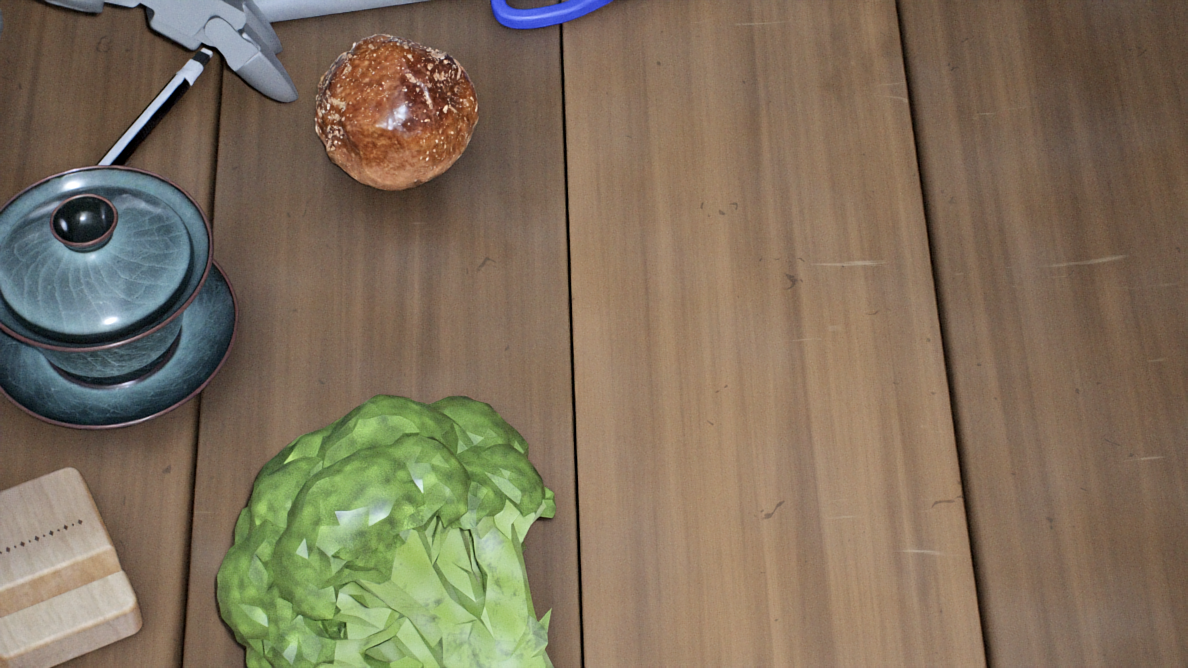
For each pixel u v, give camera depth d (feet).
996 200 4.140
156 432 3.917
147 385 3.926
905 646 3.671
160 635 3.711
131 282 3.785
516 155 4.219
